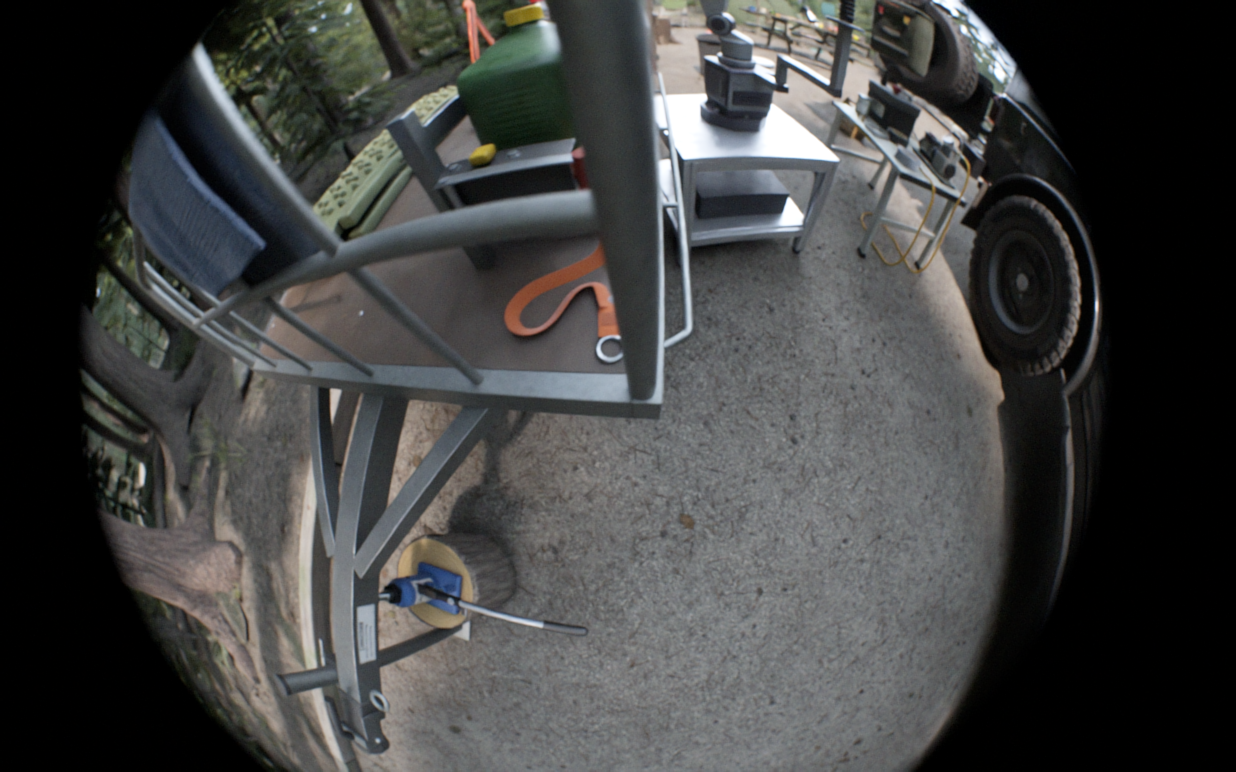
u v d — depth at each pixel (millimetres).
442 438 422
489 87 231
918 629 410
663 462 865
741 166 727
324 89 1645
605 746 490
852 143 1429
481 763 447
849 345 895
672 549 761
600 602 726
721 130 764
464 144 645
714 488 810
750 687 524
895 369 822
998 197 446
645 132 81
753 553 713
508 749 493
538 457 926
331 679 238
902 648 402
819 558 659
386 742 210
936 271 931
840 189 1220
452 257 443
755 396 893
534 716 567
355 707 218
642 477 857
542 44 211
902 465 693
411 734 496
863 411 799
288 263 184
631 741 492
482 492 905
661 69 2272
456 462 429
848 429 789
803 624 582
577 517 838
